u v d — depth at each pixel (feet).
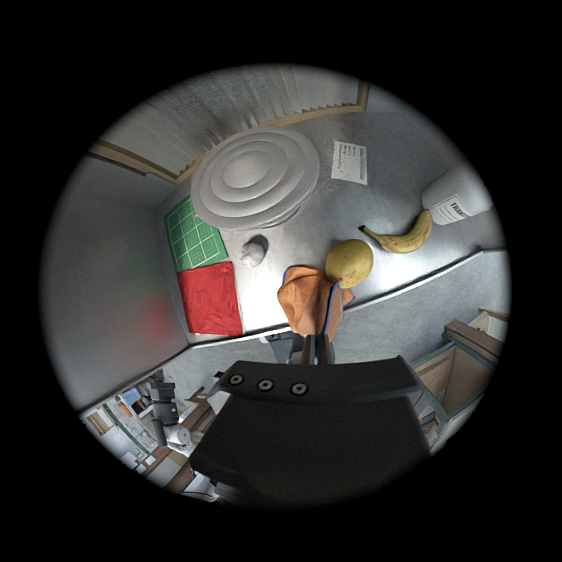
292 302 0.963
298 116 0.701
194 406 4.109
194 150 0.853
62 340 0.268
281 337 3.519
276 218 0.596
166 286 1.257
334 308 0.639
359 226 0.815
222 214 0.650
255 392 0.179
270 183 0.575
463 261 0.549
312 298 0.640
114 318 0.692
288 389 0.180
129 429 3.653
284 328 0.959
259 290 1.033
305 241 0.916
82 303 0.475
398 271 0.780
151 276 1.117
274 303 1.017
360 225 0.812
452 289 2.634
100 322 0.578
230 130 0.763
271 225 0.920
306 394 0.166
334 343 3.829
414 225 0.663
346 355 3.774
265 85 0.374
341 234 0.853
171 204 1.171
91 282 0.567
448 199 0.391
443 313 2.802
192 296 1.182
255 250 0.877
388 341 3.410
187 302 1.208
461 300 2.521
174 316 1.240
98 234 0.636
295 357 2.965
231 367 0.245
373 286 0.838
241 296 1.073
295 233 0.925
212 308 1.139
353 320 3.633
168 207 1.185
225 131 0.763
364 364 0.197
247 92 0.414
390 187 0.705
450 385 2.173
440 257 0.663
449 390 2.150
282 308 0.957
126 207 0.903
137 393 4.723
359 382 0.164
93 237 0.593
